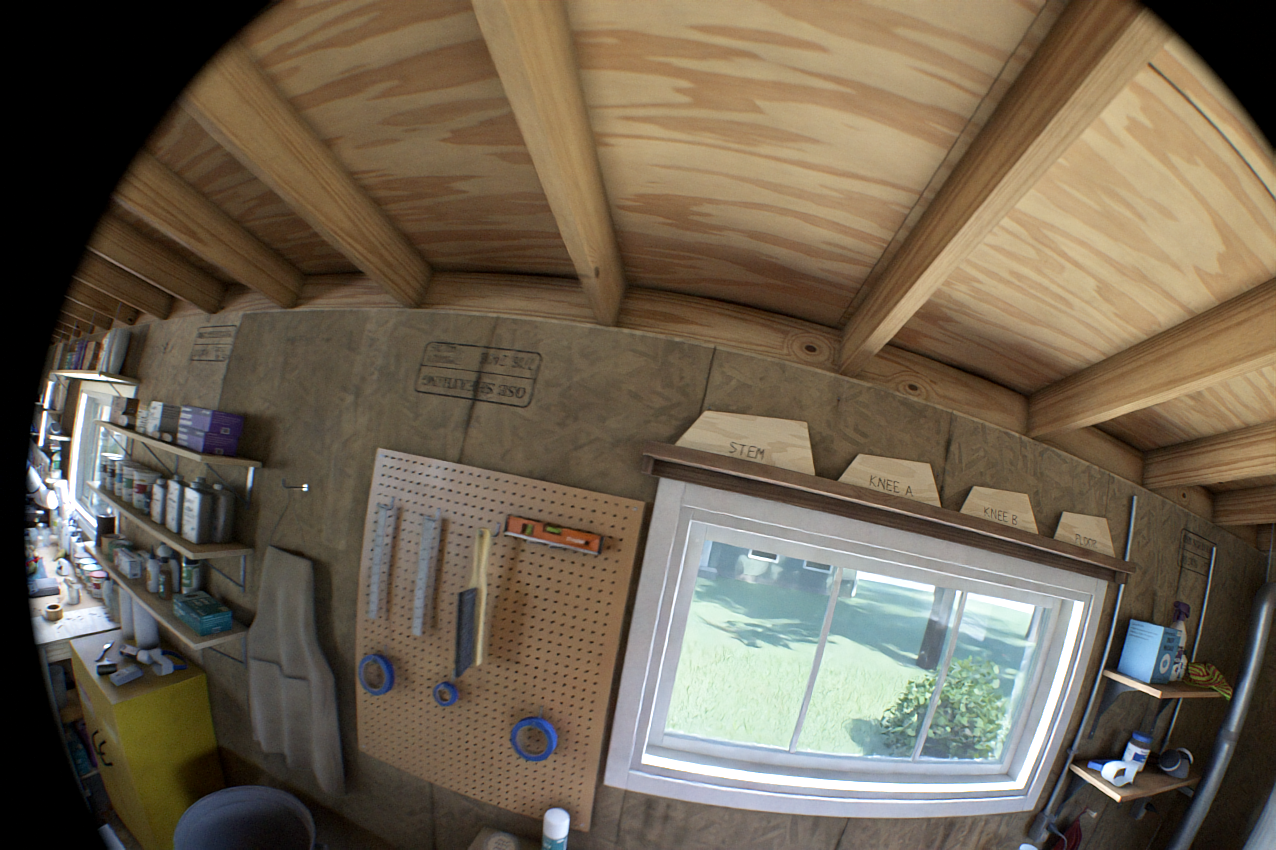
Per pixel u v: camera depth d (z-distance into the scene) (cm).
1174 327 49.0
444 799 94.4
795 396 93.6
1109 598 96.8
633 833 95.5
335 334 90.5
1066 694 96.5
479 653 86.2
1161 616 97.7
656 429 93.2
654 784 94.1
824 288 81.8
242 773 92.8
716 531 103.0
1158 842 101.7
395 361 91.3
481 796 92.3
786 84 37.5
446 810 94.5
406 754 91.6
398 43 28.2
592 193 58.2
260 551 91.5
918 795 96.9
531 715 91.8
